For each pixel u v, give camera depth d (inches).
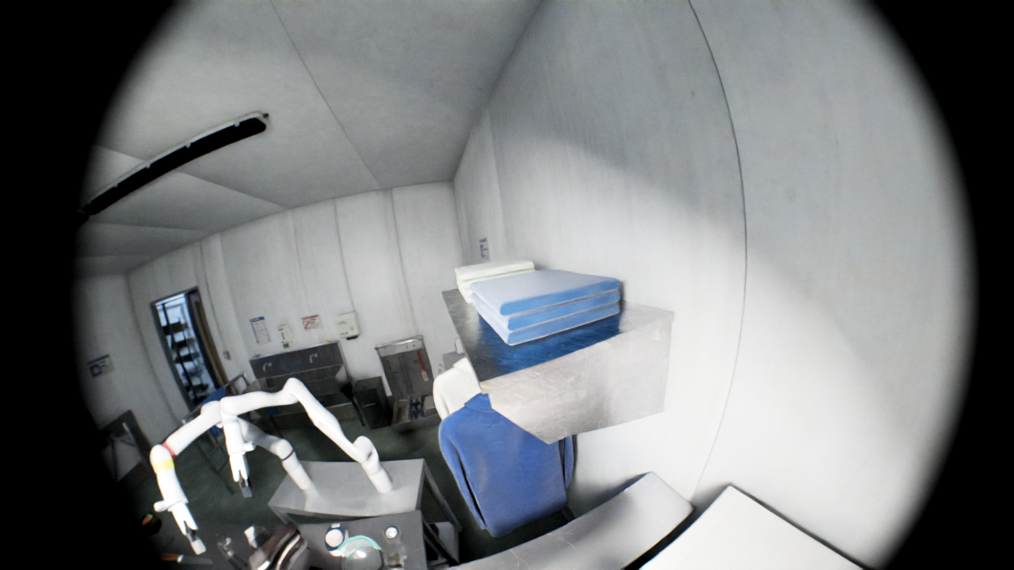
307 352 89.75
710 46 8.65
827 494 5.51
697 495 15.64
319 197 81.10
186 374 89.97
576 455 39.91
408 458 80.27
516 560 14.42
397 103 39.88
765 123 8.08
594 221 24.84
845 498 4.37
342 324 93.15
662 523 15.23
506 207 48.62
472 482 27.37
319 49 18.76
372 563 17.03
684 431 17.52
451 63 31.83
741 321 12.48
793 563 4.30
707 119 11.22
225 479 45.71
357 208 94.57
